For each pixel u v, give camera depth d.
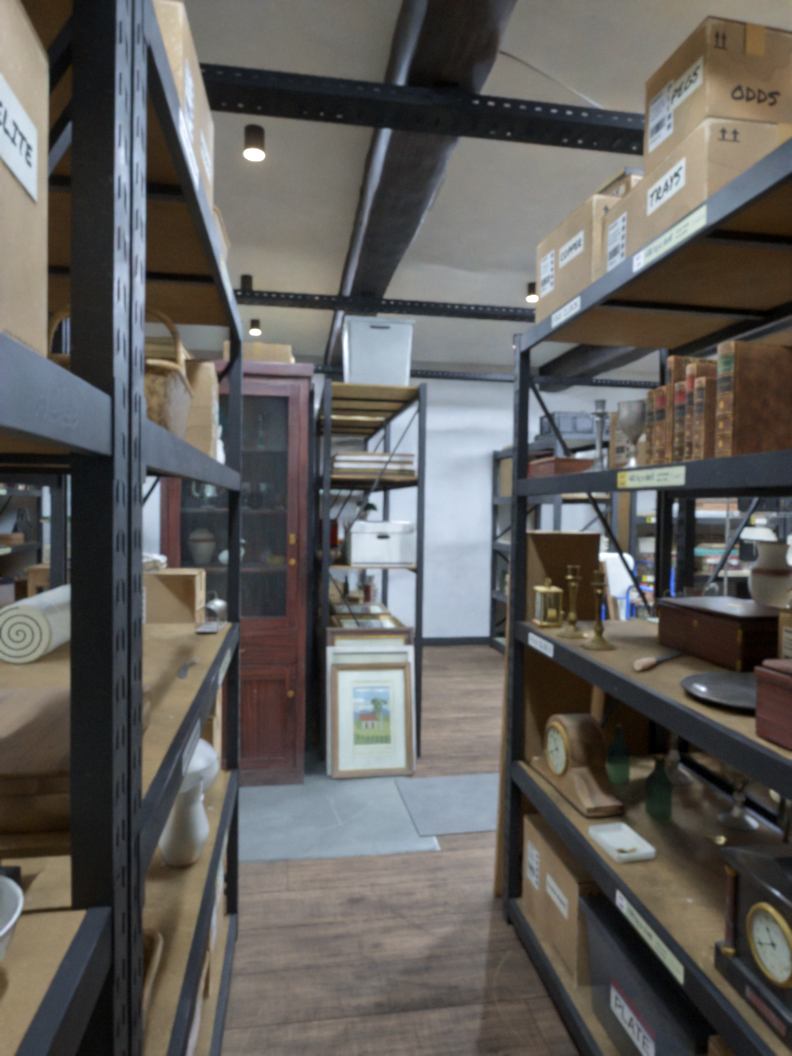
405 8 1.979
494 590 7.202
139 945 0.782
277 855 2.879
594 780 2.045
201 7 2.093
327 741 3.768
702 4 2.045
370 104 2.008
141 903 0.781
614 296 1.849
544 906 2.190
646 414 1.554
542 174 3.119
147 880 1.601
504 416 7.330
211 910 1.528
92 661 0.654
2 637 1.639
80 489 0.647
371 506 5.605
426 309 4.099
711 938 1.414
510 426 7.344
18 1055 0.481
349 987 2.092
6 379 0.407
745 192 1.179
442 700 5.238
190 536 3.742
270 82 1.933
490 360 7.092
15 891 0.573
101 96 0.638
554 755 2.168
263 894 2.588
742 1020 1.183
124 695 0.703
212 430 1.698
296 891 2.612
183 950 1.351
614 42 2.223
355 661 3.883
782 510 5.739
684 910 1.513
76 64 0.634
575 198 3.355
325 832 3.089
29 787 0.805
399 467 4.070
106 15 0.636
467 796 3.486
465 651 7.036
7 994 0.542
